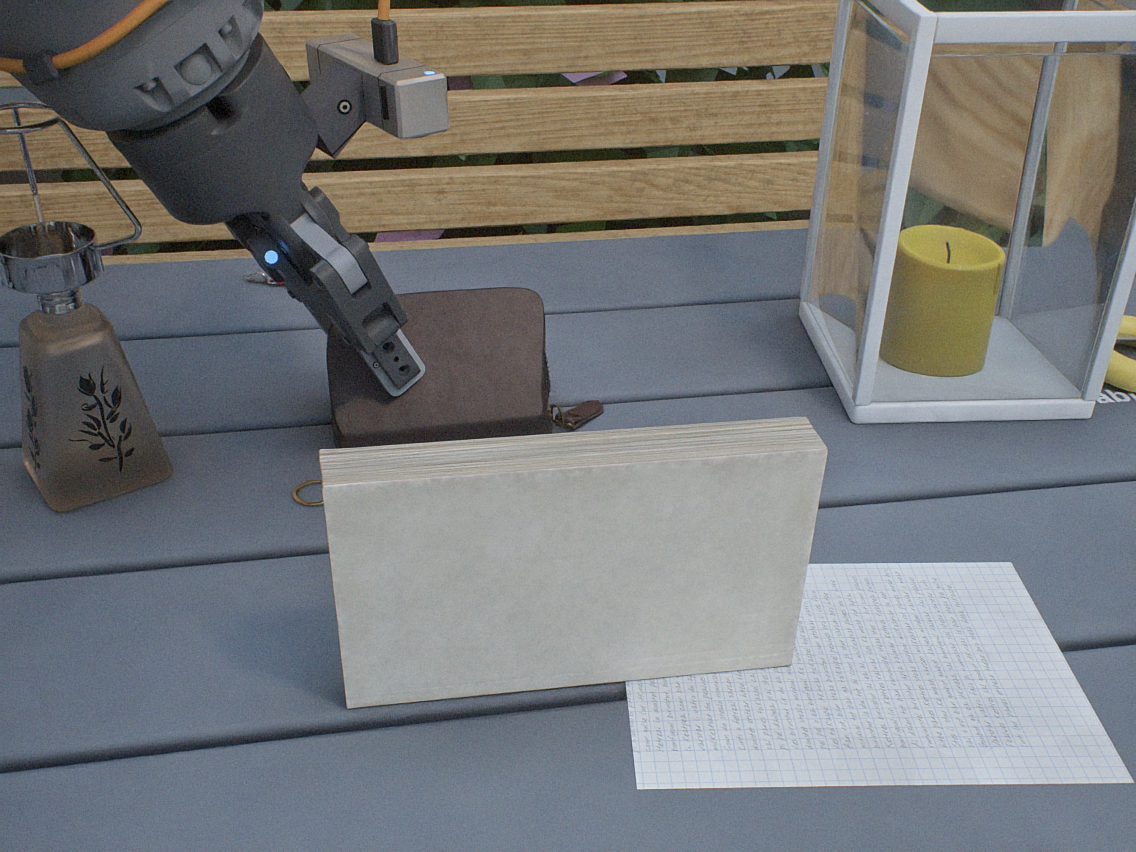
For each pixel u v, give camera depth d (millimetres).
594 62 884
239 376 679
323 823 420
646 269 808
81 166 862
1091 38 545
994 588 533
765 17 889
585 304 763
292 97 508
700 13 879
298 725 460
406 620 445
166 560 543
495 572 438
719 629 471
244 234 554
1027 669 490
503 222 938
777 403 664
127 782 434
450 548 429
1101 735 461
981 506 585
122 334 720
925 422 649
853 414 644
